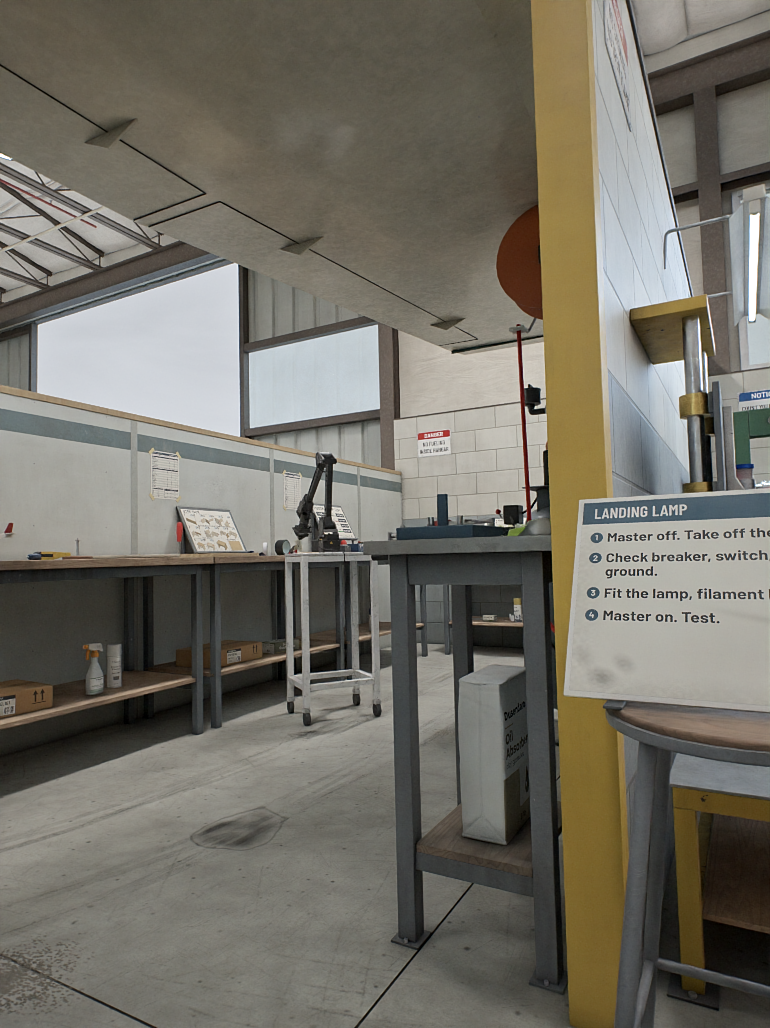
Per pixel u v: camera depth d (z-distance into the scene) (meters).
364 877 1.750
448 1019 1.209
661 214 2.474
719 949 1.401
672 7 5.194
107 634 3.455
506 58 1.510
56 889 1.725
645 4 5.167
